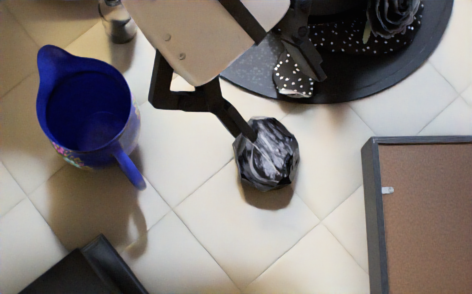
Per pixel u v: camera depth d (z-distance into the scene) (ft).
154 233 2.346
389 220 2.223
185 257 2.327
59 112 2.317
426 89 2.529
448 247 2.204
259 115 2.477
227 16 1.495
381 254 2.179
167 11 1.436
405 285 2.165
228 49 1.536
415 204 2.241
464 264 2.190
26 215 2.346
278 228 2.366
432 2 2.620
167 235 2.346
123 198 2.376
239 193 2.395
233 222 2.366
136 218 2.358
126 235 2.340
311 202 2.395
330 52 2.542
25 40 2.529
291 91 2.449
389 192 2.246
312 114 2.485
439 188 2.259
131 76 2.502
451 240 2.211
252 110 2.481
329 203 2.396
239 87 2.504
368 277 2.328
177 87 2.496
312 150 2.448
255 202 2.388
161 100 1.573
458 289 2.166
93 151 2.054
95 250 2.253
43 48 2.079
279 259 2.336
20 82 2.481
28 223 2.338
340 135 2.467
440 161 2.286
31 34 2.537
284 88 2.456
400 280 2.169
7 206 2.352
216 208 2.378
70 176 2.390
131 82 2.495
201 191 2.393
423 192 2.253
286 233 2.362
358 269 2.335
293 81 2.470
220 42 1.518
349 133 2.470
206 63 1.528
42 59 2.080
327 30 2.512
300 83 2.467
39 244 2.320
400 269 2.179
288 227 2.368
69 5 2.575
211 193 2.392
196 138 2.445
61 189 2.376
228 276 2.314
